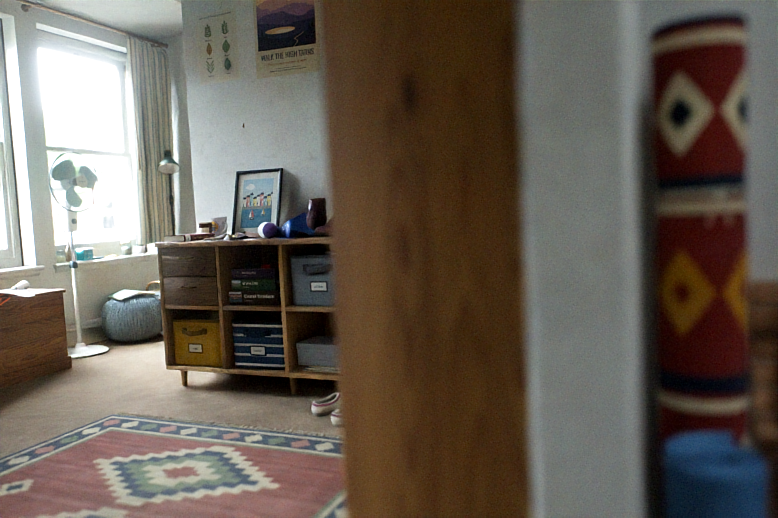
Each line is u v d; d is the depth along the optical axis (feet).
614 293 2.493
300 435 8.465
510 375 2.944
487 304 2.955
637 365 2.568
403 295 3.107
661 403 3.678
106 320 15.299
